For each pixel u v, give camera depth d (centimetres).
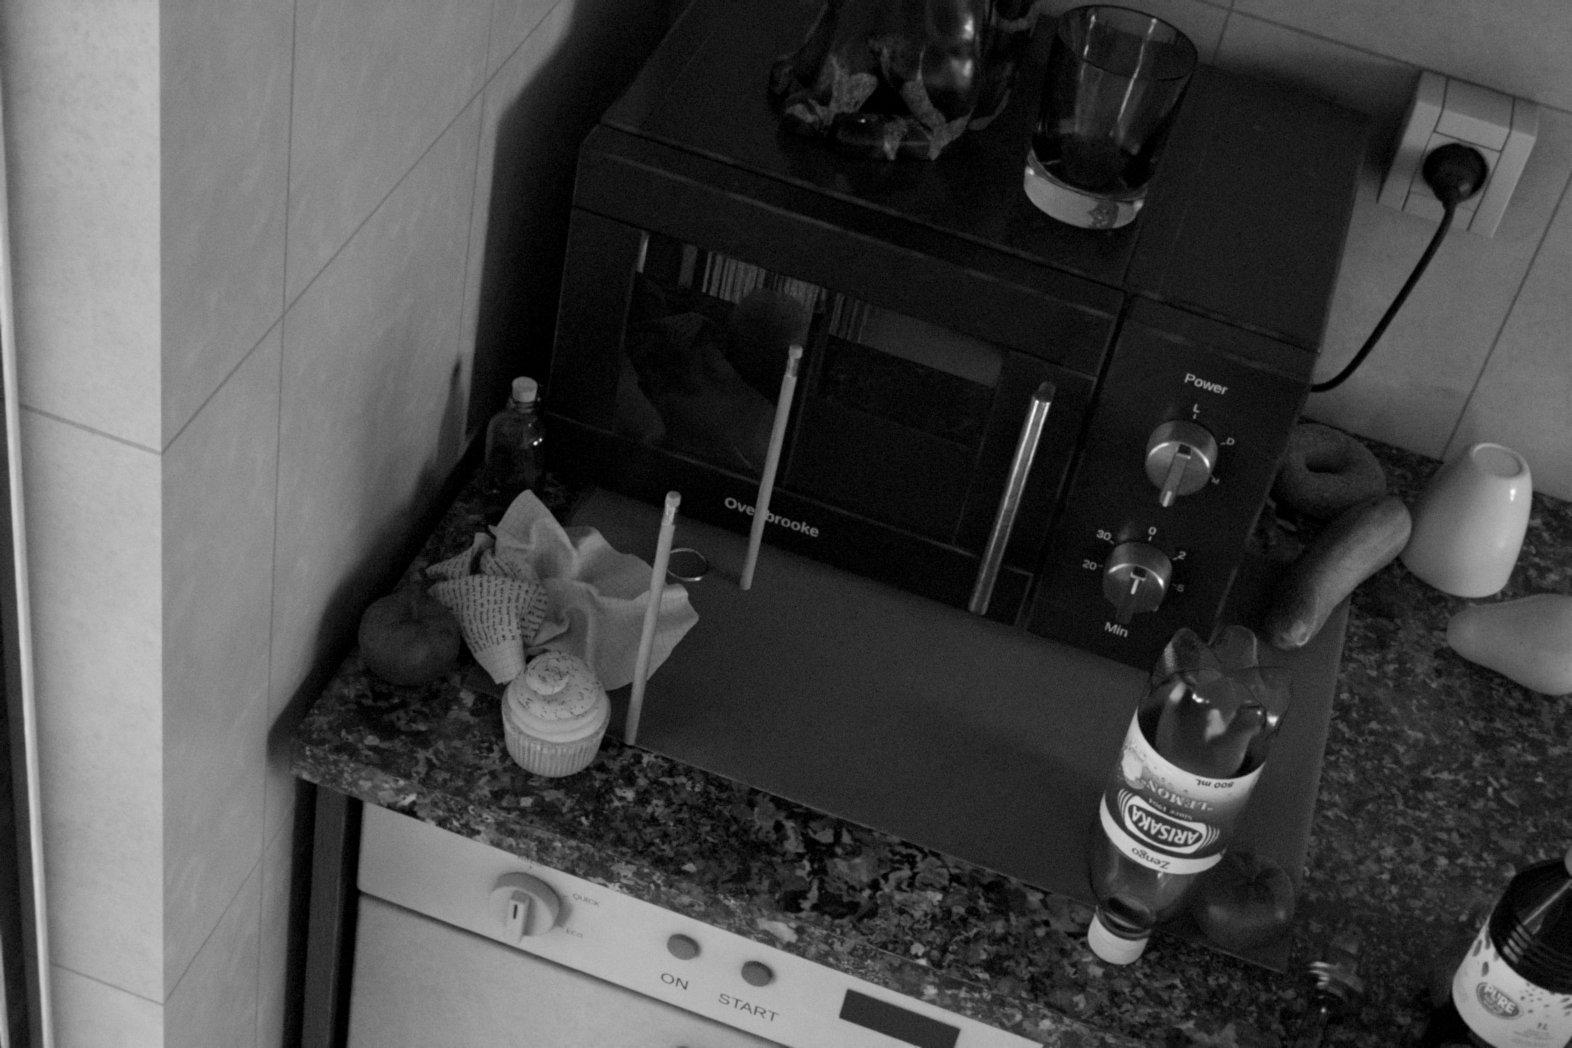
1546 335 162.3
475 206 136.9
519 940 138.7
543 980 144.6
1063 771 139.2
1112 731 142.5
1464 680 152.3
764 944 129.2
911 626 146.5
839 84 135.9
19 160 95.4
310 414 120.7
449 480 151.1
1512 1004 116.9
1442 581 158.4
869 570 146.0
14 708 117.0
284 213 108.1
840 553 145.8
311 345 117.4
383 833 139.8
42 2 90.2
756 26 147.1
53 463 105.5
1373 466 163.9
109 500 105.9
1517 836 142.1
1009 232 134.1
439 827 131.4
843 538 145.0
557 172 152.2
